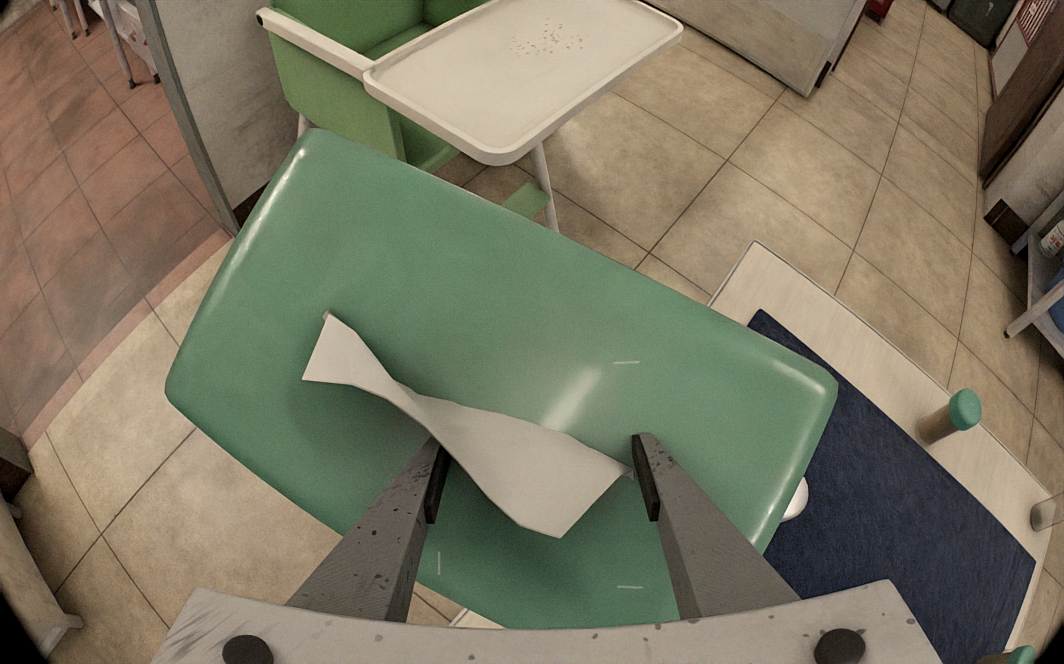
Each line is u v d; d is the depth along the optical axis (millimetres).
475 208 168
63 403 1032
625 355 156
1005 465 474
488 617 143
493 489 127
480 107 601
